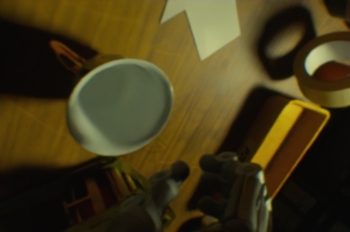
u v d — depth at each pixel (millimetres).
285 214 1676
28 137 235
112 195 267
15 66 198
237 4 282
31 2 182
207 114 356
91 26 213
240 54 328
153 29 244
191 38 274
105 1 208
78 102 214
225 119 386
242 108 394
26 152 241
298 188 1620
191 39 274
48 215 299
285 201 1725
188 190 439
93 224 233
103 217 235
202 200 189
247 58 339
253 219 107
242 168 145
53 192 274
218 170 169
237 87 360
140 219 112
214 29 282
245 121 419
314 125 507
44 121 235
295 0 329
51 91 224
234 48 316
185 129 348
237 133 425
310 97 378
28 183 261
